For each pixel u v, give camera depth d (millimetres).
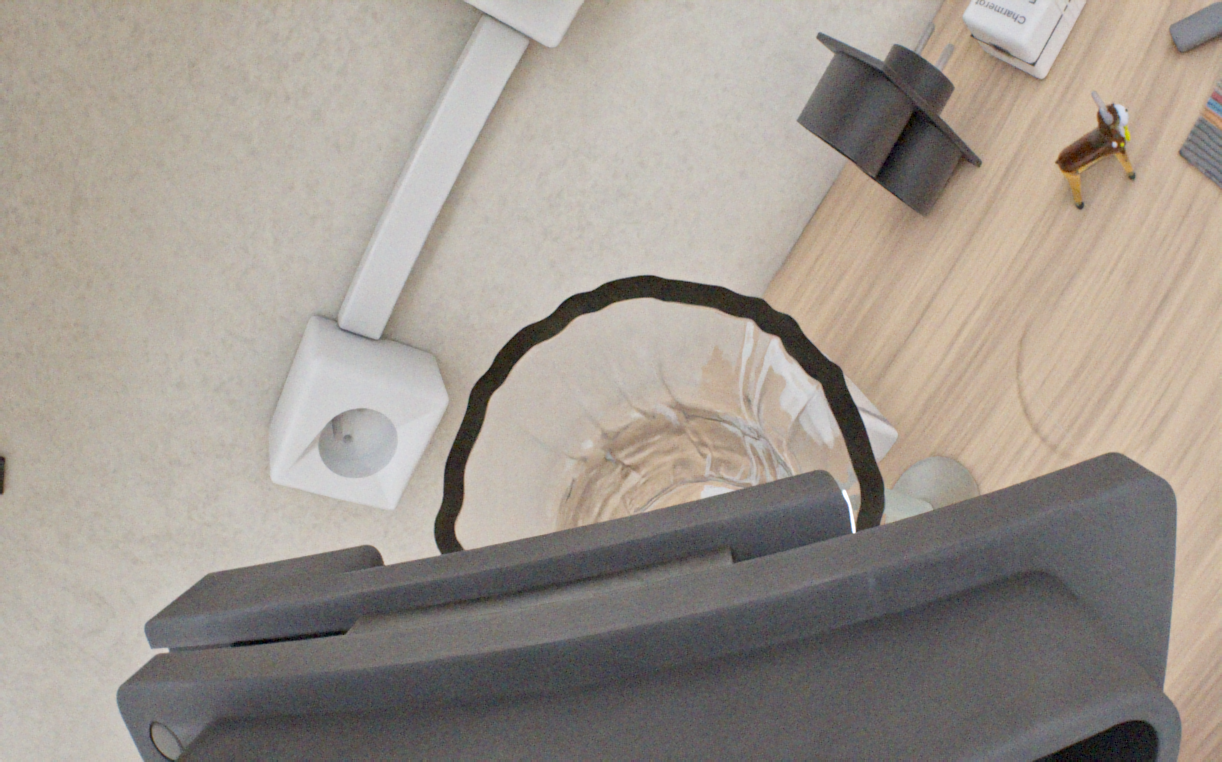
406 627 64
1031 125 312
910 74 304
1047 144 304
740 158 381
